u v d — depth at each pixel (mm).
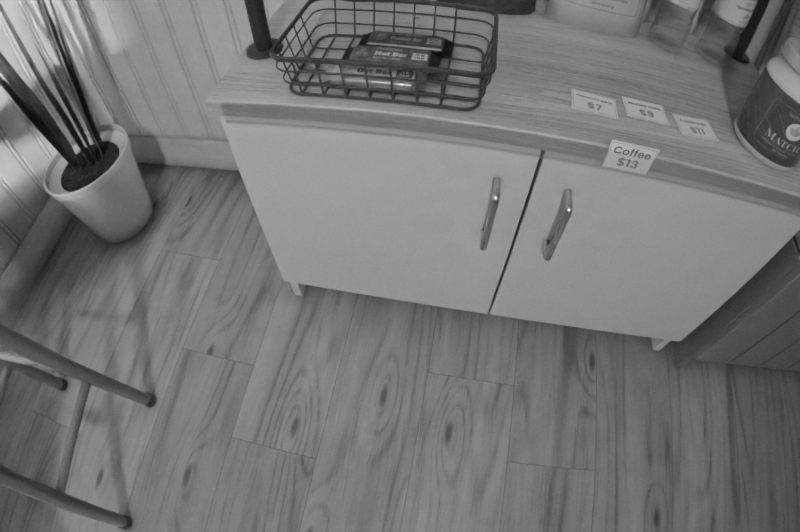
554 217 590
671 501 724
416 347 918
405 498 755
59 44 715
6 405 810
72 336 918
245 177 638
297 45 575
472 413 841
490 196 582
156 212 1123
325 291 990
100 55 905
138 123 1103
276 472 777
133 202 1010
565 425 822
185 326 940
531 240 641
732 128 496
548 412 838
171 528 706
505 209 597
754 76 584
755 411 808
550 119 484
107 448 781
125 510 716
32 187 955
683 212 525
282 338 928
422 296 839
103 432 799
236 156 602
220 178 1185
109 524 697
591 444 799
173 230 1088
